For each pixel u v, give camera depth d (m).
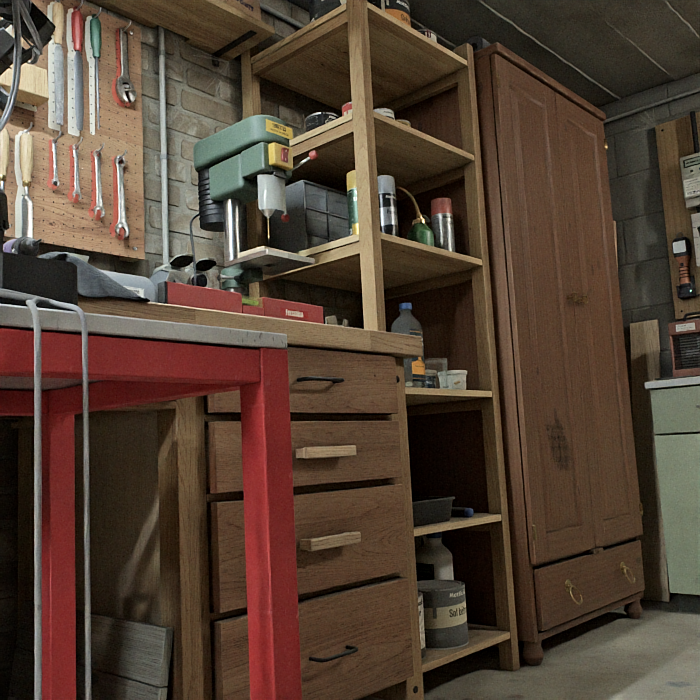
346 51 2.312
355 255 2.036
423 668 1.921
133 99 2.018
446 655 2.001
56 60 1.869
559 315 2.570
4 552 1.701
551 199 2.631
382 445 1.676
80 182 1.902
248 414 0.772
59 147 1.872
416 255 2.197
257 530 0.753
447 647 2.062
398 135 2.176
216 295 1.425
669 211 3.297
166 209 2.105
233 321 1.400
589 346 2.706
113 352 0.647
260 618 0.742
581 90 3.383
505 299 2.372
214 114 2.305
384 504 1.657
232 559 1.345
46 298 0.638
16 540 1.727
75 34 1.909
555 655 2.355
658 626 2.652
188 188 2.203
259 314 1.502
